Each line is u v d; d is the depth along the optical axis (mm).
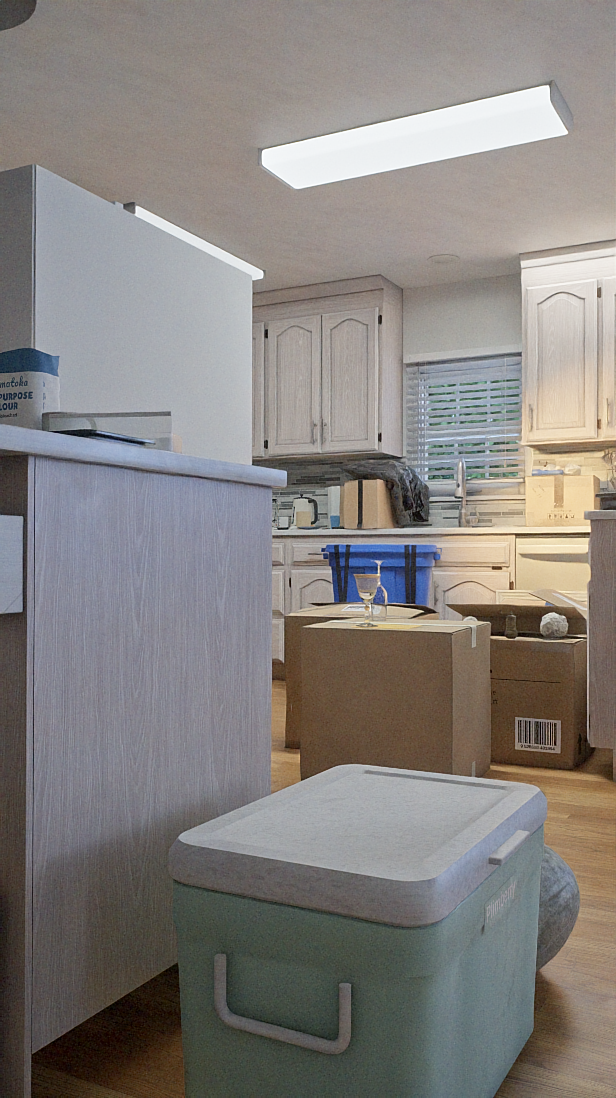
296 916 1131
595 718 3224
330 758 3079
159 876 1465
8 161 4083
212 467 1550
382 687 3010
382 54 3205
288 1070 1145
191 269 2933
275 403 6044
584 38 3103
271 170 3985
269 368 6065
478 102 3502
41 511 1243
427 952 1072
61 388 2415
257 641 1723
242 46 3157
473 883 1174
